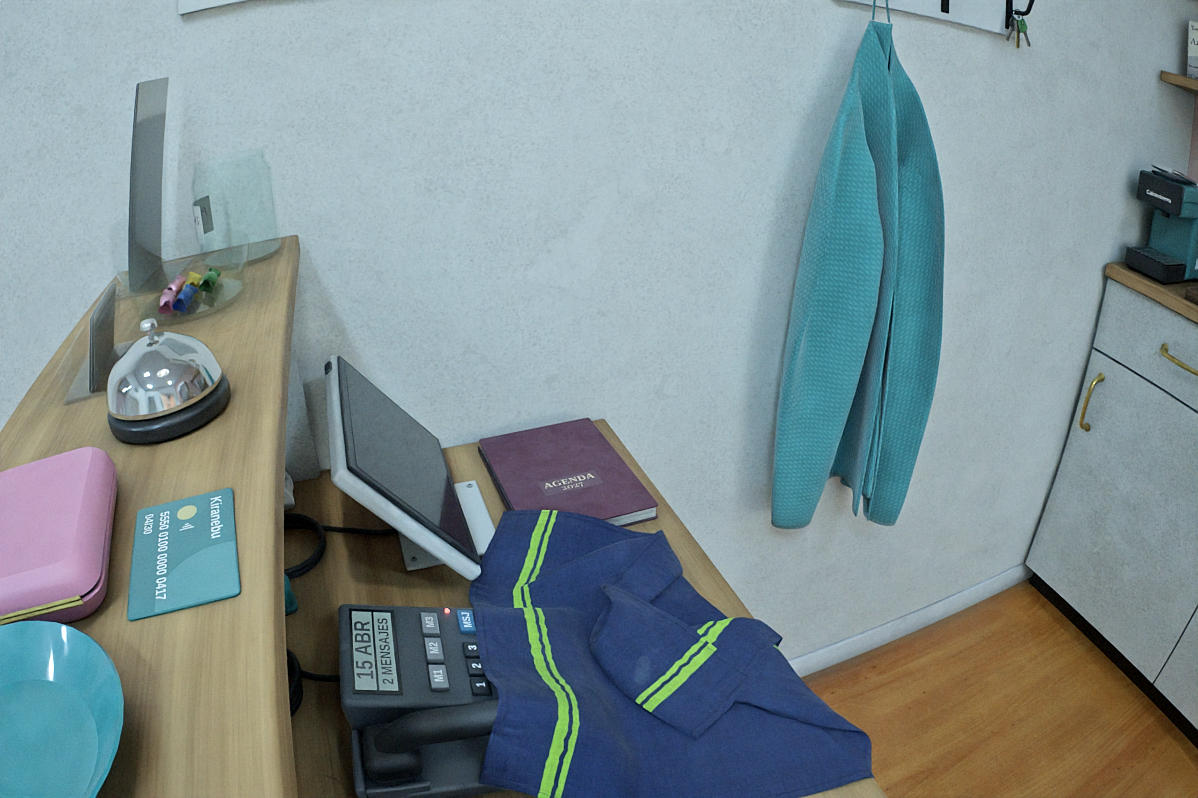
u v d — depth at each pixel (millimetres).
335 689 613
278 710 230
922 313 996
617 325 993
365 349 890
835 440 1076
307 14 676
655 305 997
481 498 863
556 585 720
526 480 872
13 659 213
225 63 669
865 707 1447
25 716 197
